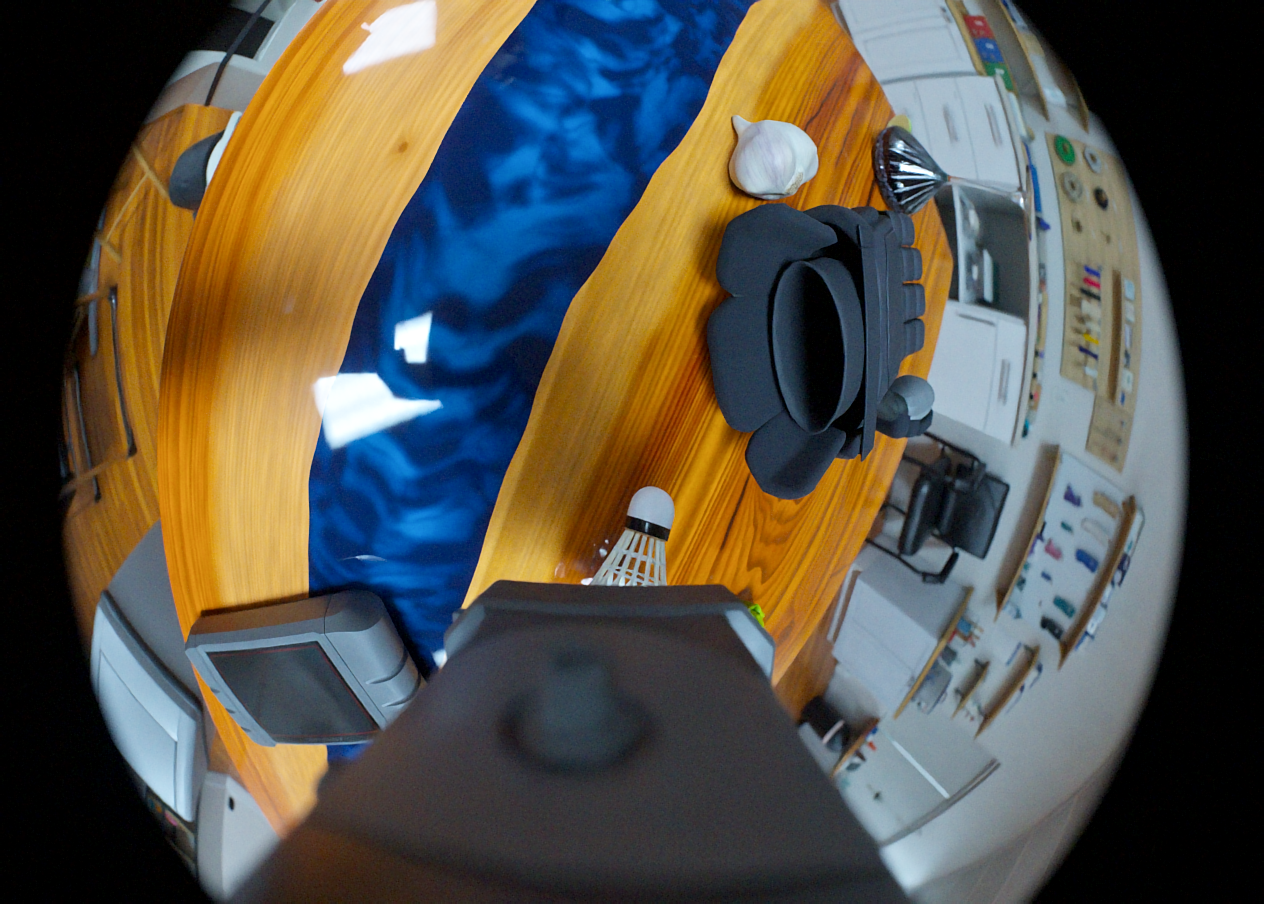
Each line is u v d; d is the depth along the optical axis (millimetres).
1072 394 678
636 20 132
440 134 127
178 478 98
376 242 135
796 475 205
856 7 598
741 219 150
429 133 124
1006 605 1156
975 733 1294
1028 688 905
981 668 1362
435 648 222
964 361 1045
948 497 1451
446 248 153
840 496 371
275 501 145
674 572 290
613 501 243
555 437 212
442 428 183
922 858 1387
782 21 155
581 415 214
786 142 150
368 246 134
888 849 1944
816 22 161
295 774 192
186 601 110
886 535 2220
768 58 169
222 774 618
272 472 141
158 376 348
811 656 2440
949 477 1282
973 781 1183
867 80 204
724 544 305
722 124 182
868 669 1949
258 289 108
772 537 333
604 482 235
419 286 154
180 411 92
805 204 228
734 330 204
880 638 1830
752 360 216
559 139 153
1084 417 613
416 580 202
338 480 163
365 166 116
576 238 178
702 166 189
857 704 2693
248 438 128
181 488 101
